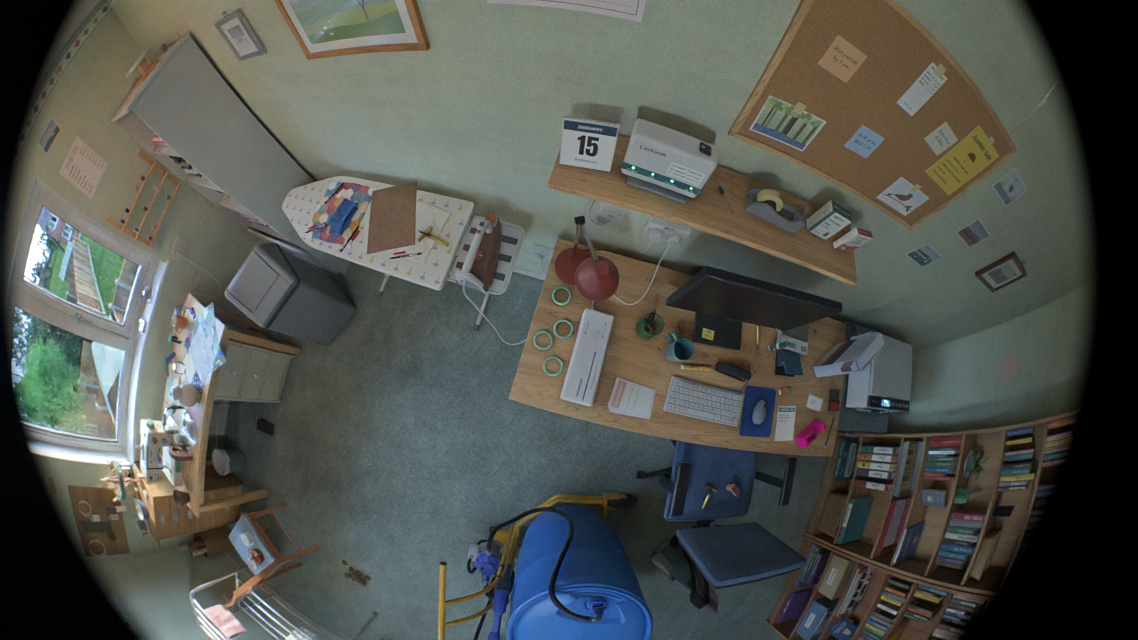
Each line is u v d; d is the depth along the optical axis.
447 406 1.743
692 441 1.022
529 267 1.900
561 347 1.148
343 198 1.200
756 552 0.760
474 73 0.676
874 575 0.671
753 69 0.457
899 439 1.089
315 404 1.709
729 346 1.124
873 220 0.626
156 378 0.958
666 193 0.669
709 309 1.018
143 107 0.390
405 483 1.572
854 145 0.469
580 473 1.616
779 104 0.489
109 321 0.642
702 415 1.035
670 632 1.167
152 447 0.648
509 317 1.923
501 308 1.942
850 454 1.405
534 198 1.163
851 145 0.473
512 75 0.661
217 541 1.014
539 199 1.160
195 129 0.678
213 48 0.564
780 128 0.539
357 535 1.417
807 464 1.539
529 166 0.988
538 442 1.679
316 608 1.116
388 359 1.829
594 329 1.101
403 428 1.689
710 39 0.440
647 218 1.054
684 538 0.953
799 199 0.683
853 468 1.364
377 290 1.979
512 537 1.371
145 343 0.877
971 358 0.701
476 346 1.864
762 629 1.058
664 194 0.668
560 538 1.064
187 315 1.147
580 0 0.446
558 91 0.676
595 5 0.448
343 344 1.853
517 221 1.379
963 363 0.759
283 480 1.496
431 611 1.246
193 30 0.450
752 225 0.654
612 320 1.113
